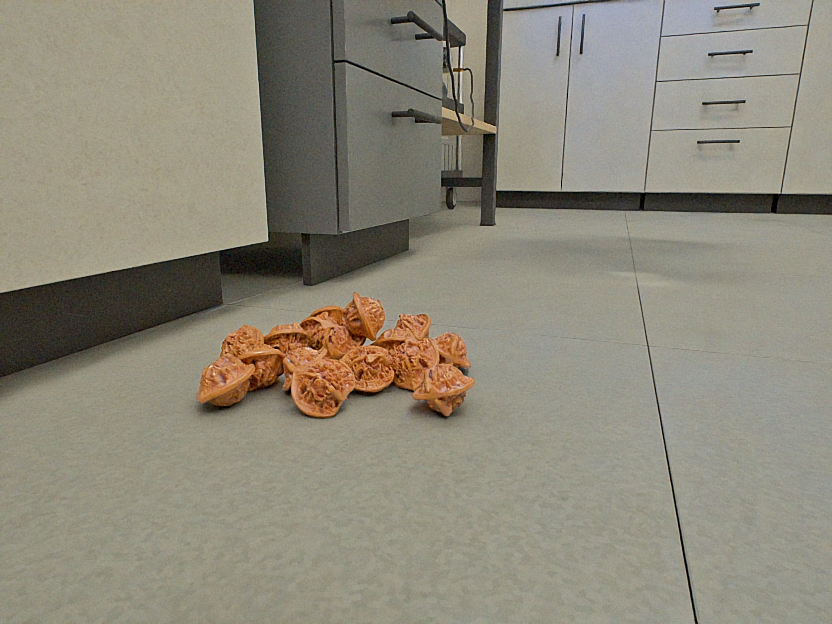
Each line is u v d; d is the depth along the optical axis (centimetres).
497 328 60.4
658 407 40.8
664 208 240.7
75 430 36.6
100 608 21.8
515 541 25.7
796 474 31.5
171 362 49.5
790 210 225.2
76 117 42.7
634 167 234.8
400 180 93.8
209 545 25.4
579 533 26.2
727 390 43.4
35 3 39.2
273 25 74.3
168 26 50.4
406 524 26.9
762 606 21.9
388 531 26.3
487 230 161.6
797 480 30.9
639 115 229.8
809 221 190.8
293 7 72.7
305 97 75.0
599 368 48.2
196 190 55.4
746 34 211.5
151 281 59.9
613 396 42.2
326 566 24.0
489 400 41.4
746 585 23.0
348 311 46.9
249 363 41.9
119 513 27.7
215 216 58.4
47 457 33.2
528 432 36.3
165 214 51.9
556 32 233.4
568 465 32.3
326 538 25.8
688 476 31.2
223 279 87.5
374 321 46.5
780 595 22.5
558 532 26.3
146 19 48.1
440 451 33.8
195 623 21.0
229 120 59.2
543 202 257.4
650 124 229.2
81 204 43.7
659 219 199.3
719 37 214.6
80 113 43.0
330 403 38.3
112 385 44.2
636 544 25.5
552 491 29.7
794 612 21.7
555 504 28.5
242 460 32.8
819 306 70.6
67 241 42.8
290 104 76.0
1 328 45.6
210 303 69.1
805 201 222.8
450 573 23.6
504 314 66.3
